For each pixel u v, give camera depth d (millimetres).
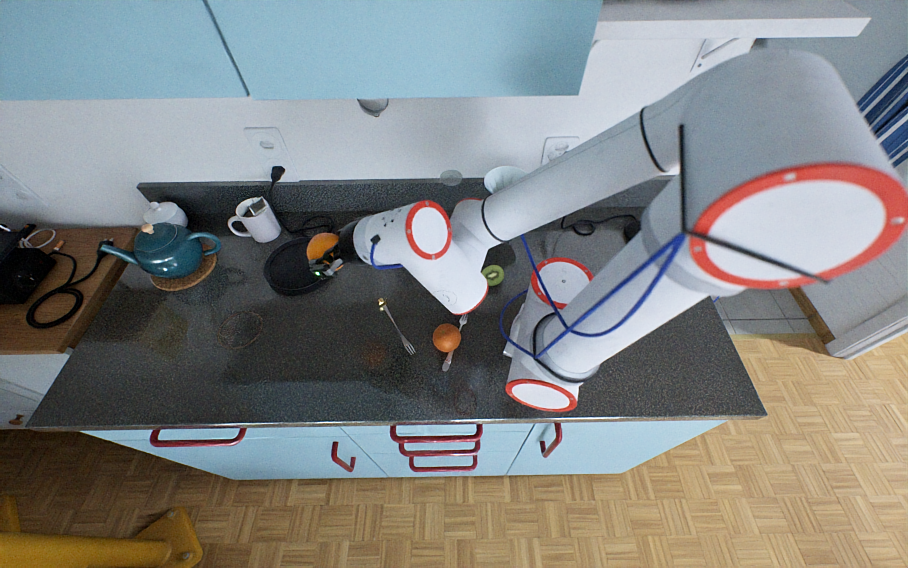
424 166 1013
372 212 1110
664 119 390
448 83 493
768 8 575
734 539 1404
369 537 1415
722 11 569
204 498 1493
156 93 498
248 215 1030
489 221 565
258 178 1037
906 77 1454
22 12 422
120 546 1176
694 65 807
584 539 1407
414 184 1037
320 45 454
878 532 1413
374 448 1037
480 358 838
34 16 426
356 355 844
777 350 1848
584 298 463
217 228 1076
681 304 370
